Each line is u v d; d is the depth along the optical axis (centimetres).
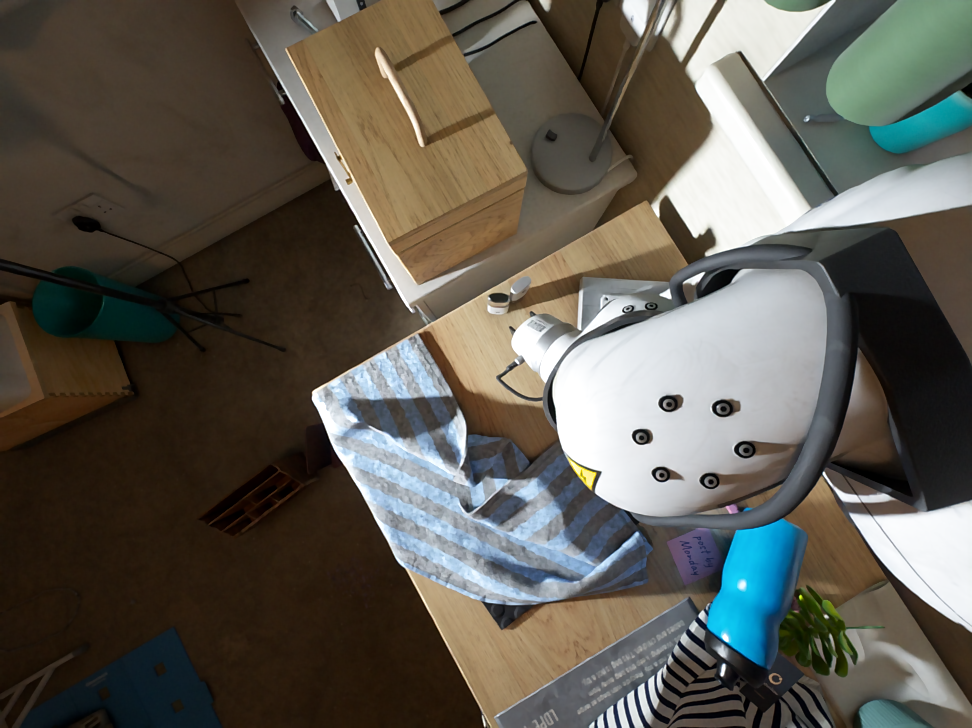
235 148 105.3
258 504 111.7
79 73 73.8
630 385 10.0
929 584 10.4
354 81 40.0
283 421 126.7
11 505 125.2
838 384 7.4
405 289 54.4
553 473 50.1
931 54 15.4
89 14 67.4
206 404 127.3
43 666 121.1
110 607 122.4
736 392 8.6
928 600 11.1
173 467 125.8
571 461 12.1
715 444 8.9
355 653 120.7
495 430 51.7
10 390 96.1
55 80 72.9
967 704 47.2
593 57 54.0
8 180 83.7
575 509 49.4
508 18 57.6
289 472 112.3
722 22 35.8
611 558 47.2
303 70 40.1
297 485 124.1
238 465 125.7
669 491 9.8
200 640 121.4
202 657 121.0
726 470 9.0
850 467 10.7
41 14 64.4
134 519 124.5
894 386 7.5
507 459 50.5
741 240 47.1
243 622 121.7
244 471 125.5
